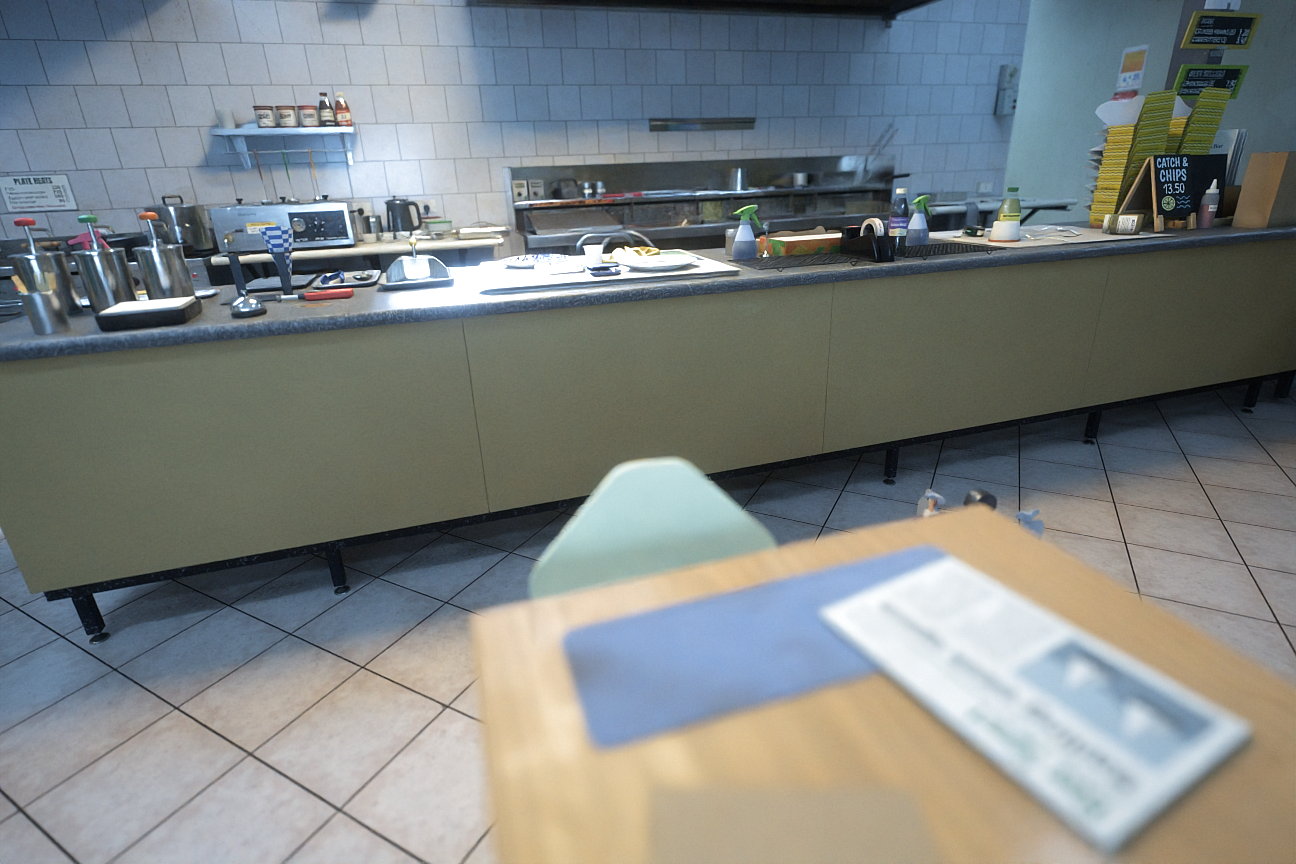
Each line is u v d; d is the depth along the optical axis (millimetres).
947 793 486
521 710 578
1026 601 678
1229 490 2406
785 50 4337
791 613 687
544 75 3946
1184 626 648
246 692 1627
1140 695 556
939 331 2317
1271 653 1619
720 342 2065
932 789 490
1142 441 2848
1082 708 545
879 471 2667
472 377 1860
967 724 534
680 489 908
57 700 1626
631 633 667
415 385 1818
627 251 2328
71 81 3296
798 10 4201
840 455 2423
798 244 2399
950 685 574
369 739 1474
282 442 1760
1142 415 3133
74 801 1352
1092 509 2315
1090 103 5477
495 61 3842
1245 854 436
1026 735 522
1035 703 552
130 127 3429
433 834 1253
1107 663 592
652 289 1911
